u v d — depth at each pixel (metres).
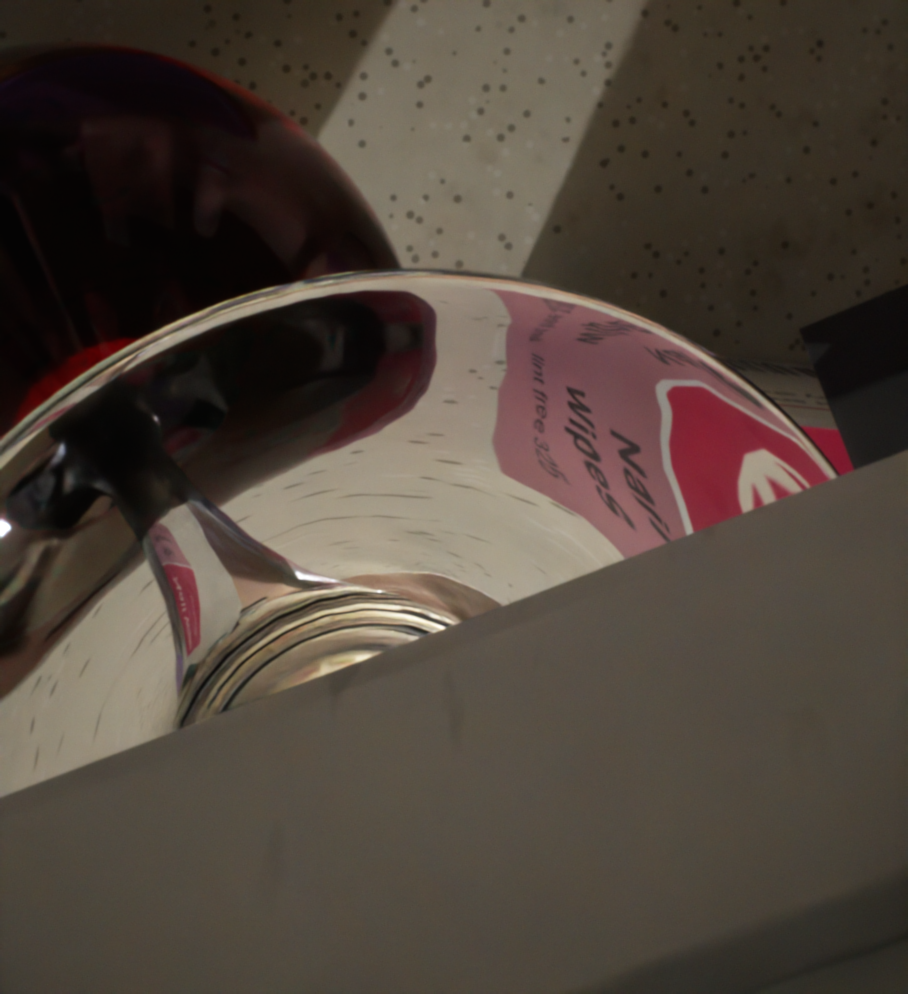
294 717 0.120
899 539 0.110
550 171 0.401
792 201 0.414
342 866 0.105
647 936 0.091
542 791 0.103
